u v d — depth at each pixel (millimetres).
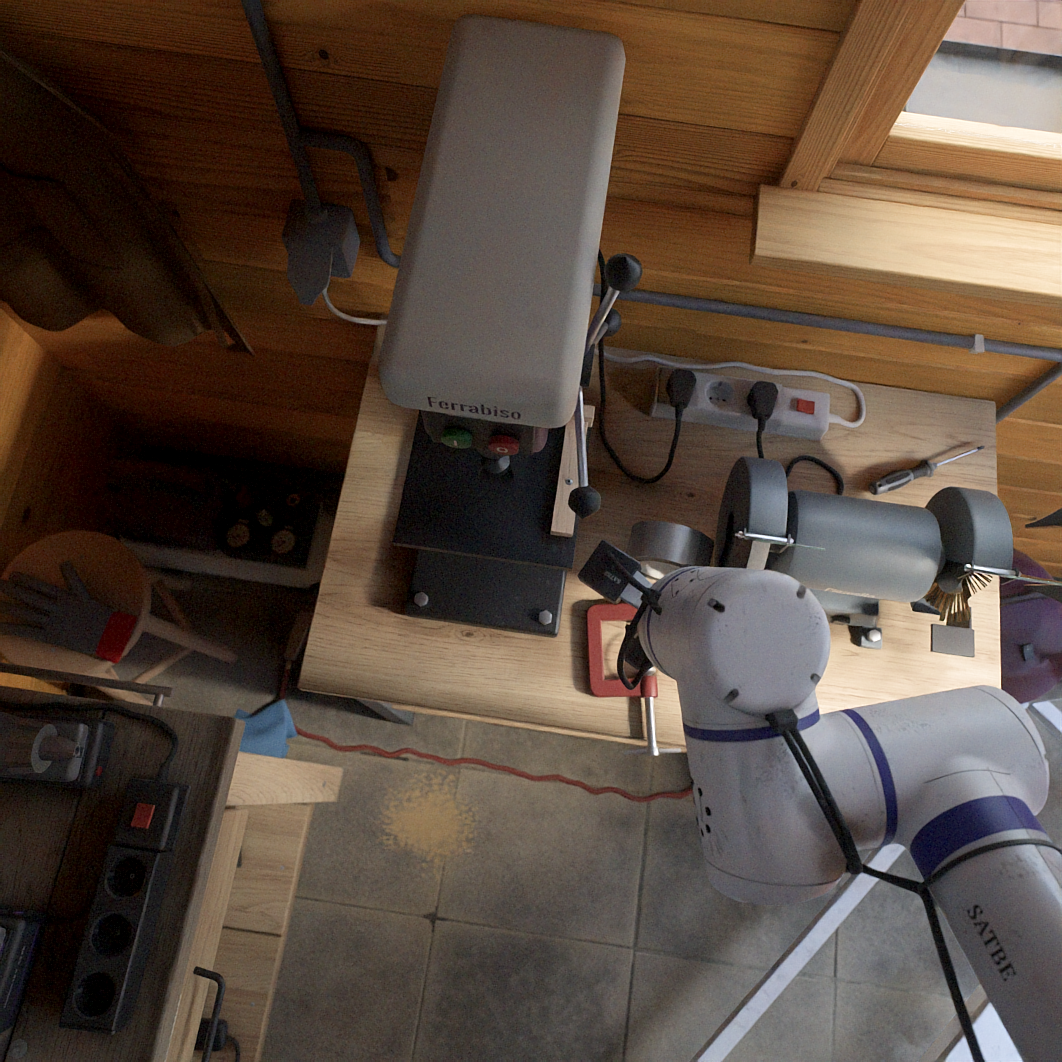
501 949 1753
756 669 595
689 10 732
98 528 1867
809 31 738
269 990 1525
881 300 1080
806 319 1117
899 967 1764
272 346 1440
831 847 613
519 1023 1714
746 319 1163
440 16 773
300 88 880
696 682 622
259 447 1919
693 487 1210
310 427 1761
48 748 803
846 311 1112
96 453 1815
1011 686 1578
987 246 881
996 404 1281
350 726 1875
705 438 1233
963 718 632
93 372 1652
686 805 1847
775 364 1263
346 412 1661
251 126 950
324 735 1868
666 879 1801
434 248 659
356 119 911
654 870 1806
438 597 1124
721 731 612
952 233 885
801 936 1665
